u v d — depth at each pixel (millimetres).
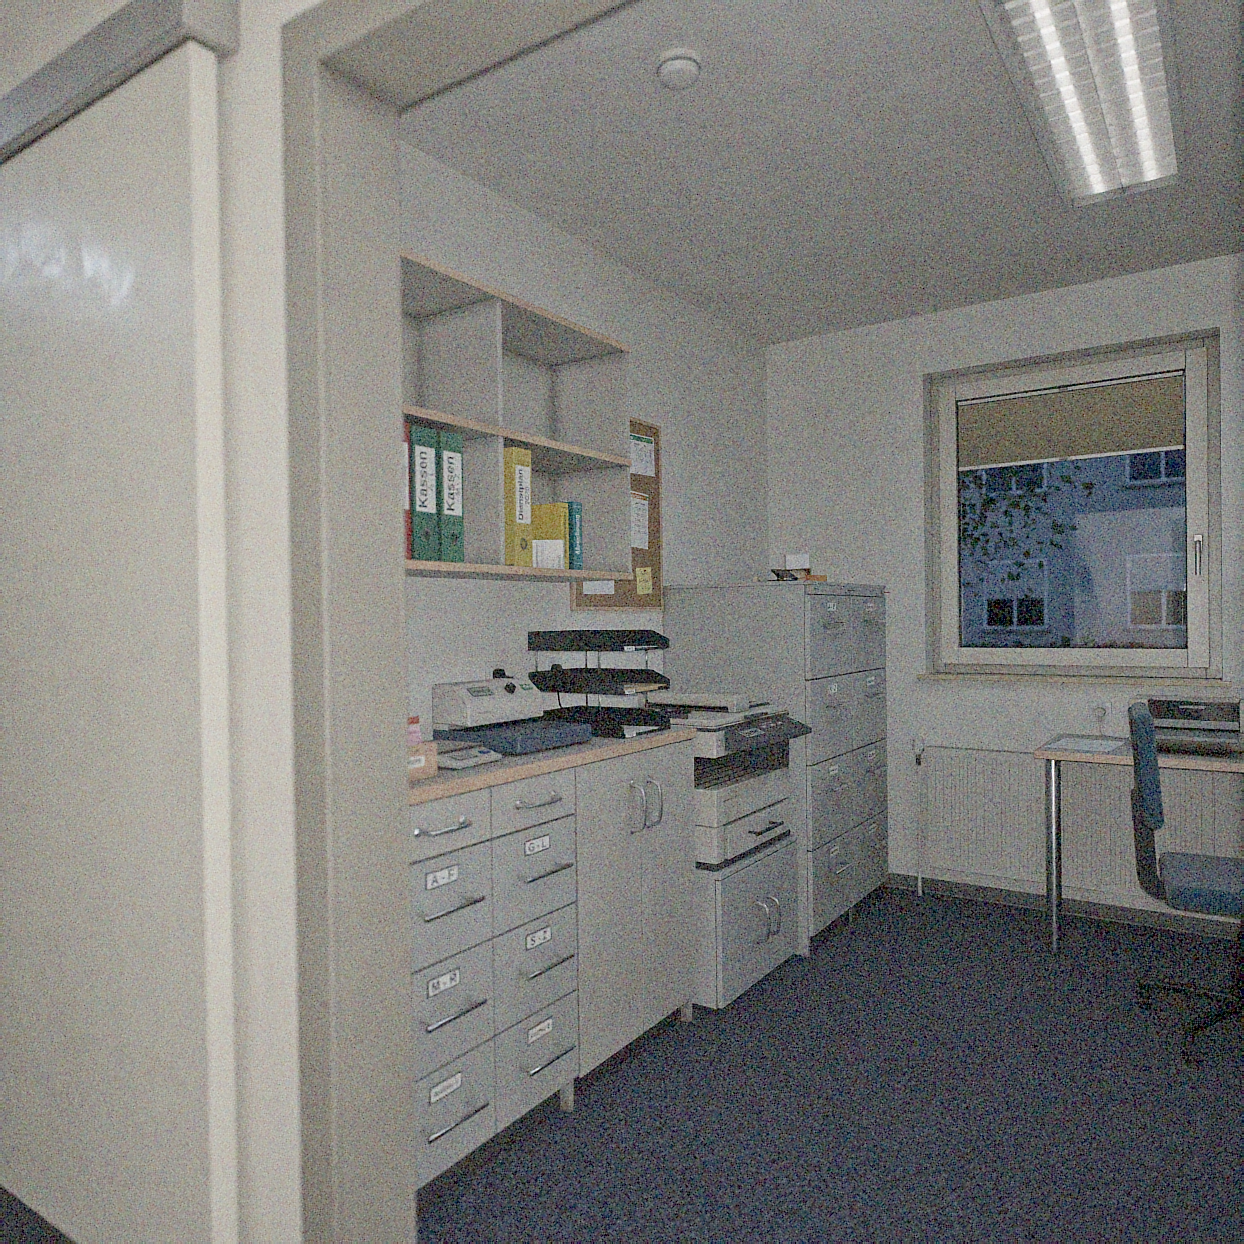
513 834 2070
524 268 2919
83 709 1468
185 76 1275
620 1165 2047
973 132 2490
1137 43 2009
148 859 1364
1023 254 3343
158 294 1323
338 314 1221
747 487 4247
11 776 1618
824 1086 2378
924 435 4031
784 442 4384
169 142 1301
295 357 1227
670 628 3584
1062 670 3823
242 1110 1344
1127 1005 2841
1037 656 3856
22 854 1599
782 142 2528
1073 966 3160
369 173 1266
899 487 4075
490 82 2227
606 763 2377
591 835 2319
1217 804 3422
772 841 3129
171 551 1315
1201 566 3520
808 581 3257
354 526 1241
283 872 1279
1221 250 3331
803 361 4322
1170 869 2675
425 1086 1841
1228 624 3393
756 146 2548
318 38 1190
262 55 1276
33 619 1561
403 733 1313
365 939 1252
